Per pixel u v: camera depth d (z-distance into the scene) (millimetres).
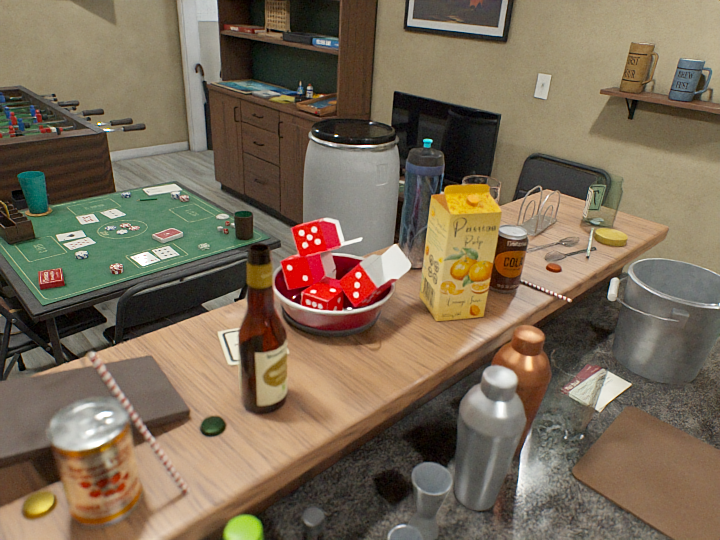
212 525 590
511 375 704
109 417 546
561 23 2509
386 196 2675
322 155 2580
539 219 1388
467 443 726
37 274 1722
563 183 2695
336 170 2562
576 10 2445
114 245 1936
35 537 540
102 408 558
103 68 4777
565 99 2595
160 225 2113
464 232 863
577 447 903
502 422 692
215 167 4476
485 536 745
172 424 686
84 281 1699
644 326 1048
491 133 2773
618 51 2365
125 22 4760
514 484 827
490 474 735
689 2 2128
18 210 2176
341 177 2567
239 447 659
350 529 743
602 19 2376
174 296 1635
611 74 2413
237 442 666
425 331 907
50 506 565
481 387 711
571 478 844
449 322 936
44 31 4377
